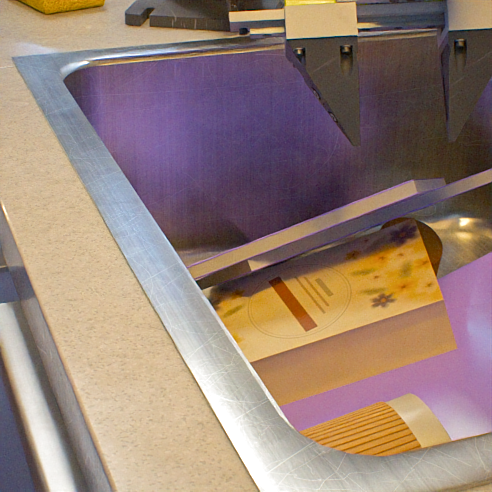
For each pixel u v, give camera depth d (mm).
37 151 692
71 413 473
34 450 490
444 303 703
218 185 944
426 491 399
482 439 428
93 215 609
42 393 529
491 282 779
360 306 726
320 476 406
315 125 953
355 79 653
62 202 624
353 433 565
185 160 924
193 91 901
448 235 1027
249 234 975
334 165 976
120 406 447
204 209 949
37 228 593
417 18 661
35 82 809
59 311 514
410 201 816
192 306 517
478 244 1014
